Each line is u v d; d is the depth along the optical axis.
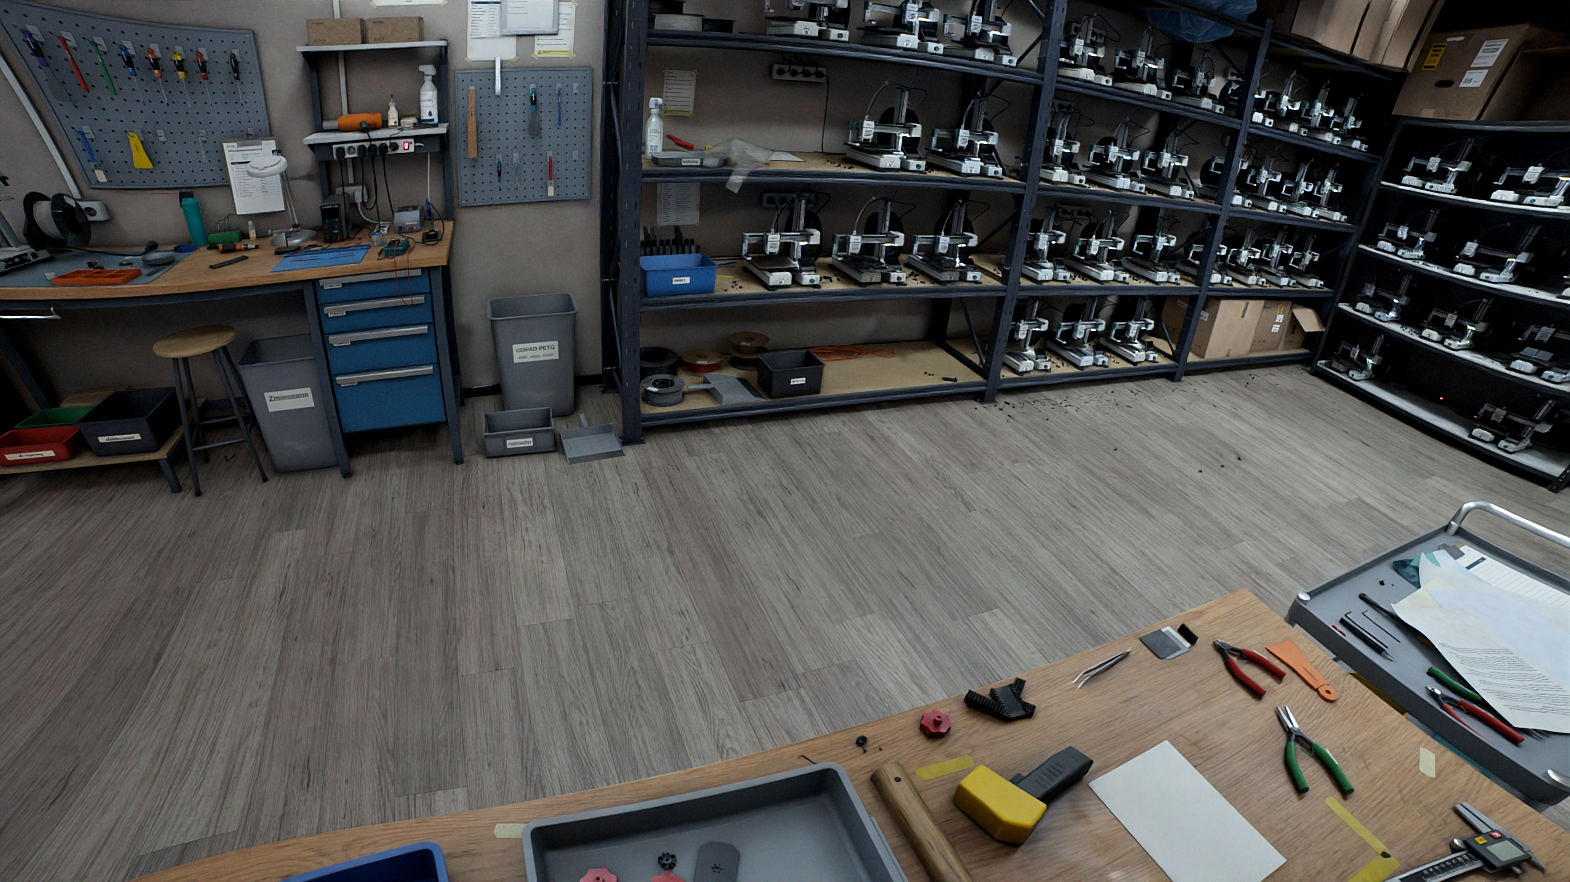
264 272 2.226
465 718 1.798
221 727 1.605
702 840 0.690
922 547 2.695
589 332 3.526
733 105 3.248
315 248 2.513
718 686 2.023
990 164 3.285
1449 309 4.437
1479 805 0.749
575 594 2.299
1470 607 1.178
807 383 3.418
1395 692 0.978
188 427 2.377
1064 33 3.667
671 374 3.472
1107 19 3.715
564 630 2.150
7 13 2.066
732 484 2.965
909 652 2.207
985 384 3.815
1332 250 4.794
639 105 2.503
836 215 3.728
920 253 3.659
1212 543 2.842
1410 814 0.732
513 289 3.273
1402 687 0.967
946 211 3.961
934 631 2.298
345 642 1.957
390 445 2.971
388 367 2.600
